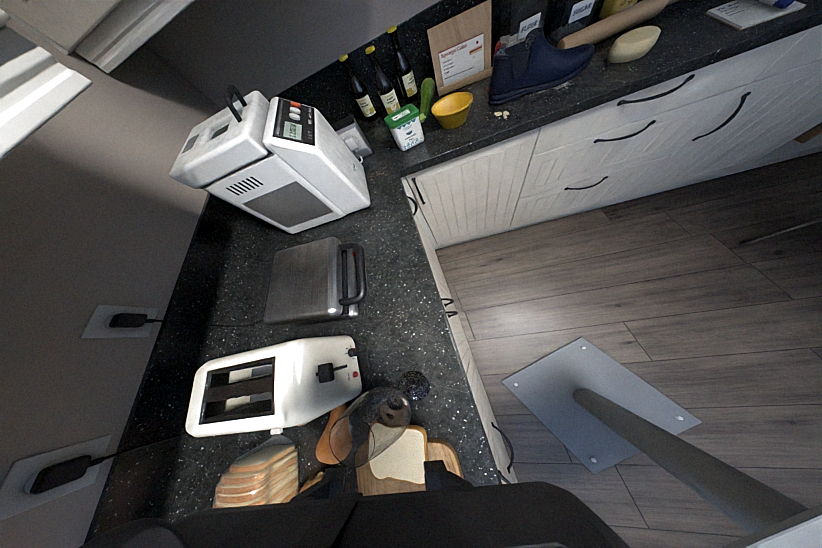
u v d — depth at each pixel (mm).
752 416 789
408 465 342
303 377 309
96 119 482
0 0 396
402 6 654
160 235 513
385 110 875
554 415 965
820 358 790
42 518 282
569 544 77
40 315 333
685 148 803
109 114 507
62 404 324
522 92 623
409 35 711
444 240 1300
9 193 347
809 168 1019
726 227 1036
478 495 102
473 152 683
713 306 941
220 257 614
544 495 101
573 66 564
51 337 335
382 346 469
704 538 723
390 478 354
